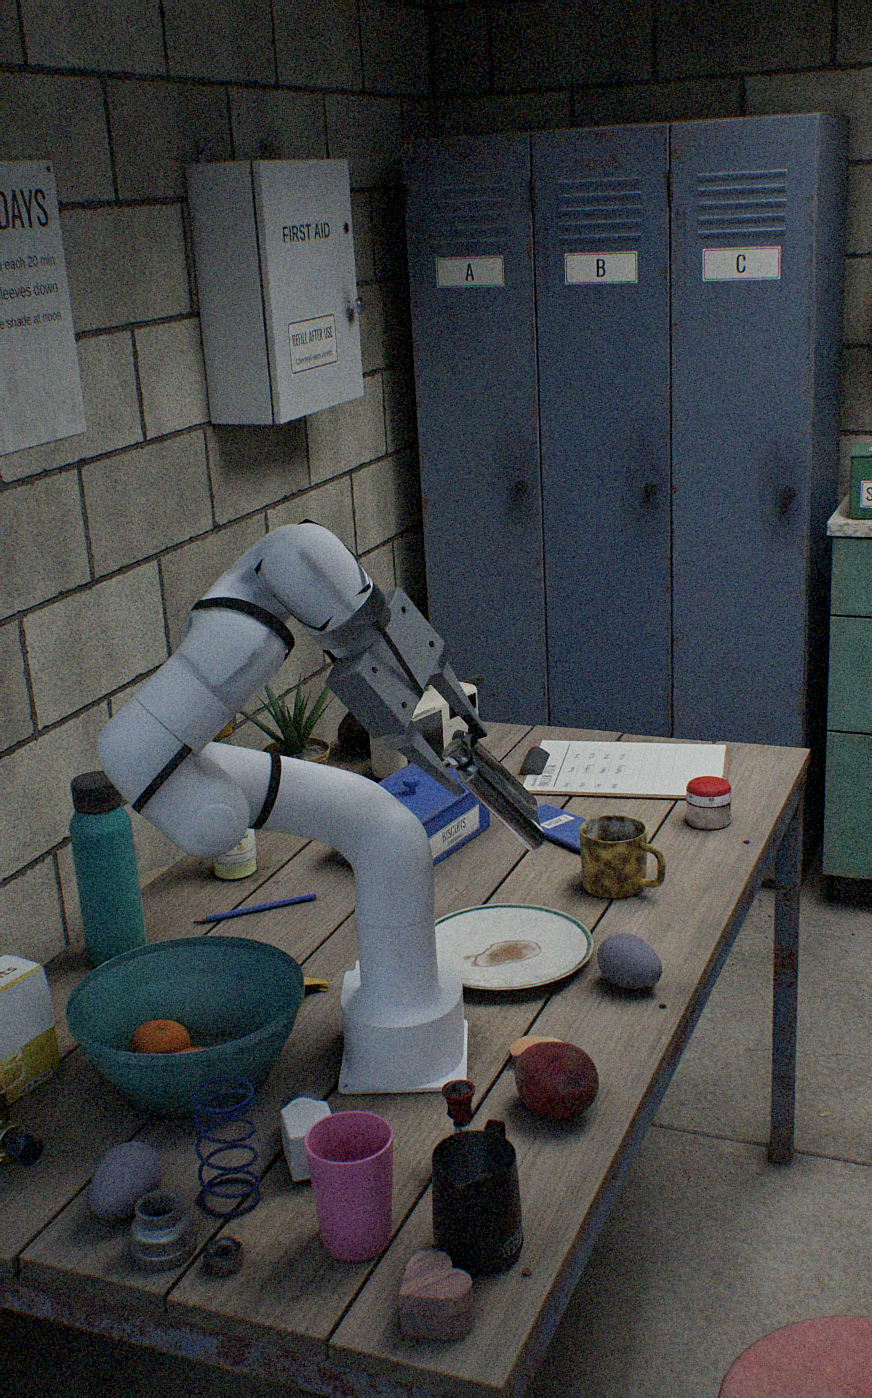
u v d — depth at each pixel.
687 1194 2.512
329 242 2.909
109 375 2.539
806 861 3.587
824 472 3.394
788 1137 2.554
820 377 3.243
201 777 1.380
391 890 1.479
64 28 2.362
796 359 3.142
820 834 3.776
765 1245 2.384
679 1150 2.626
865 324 3.474
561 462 3.405
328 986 1.738
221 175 2.677
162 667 1.362
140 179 2.579
